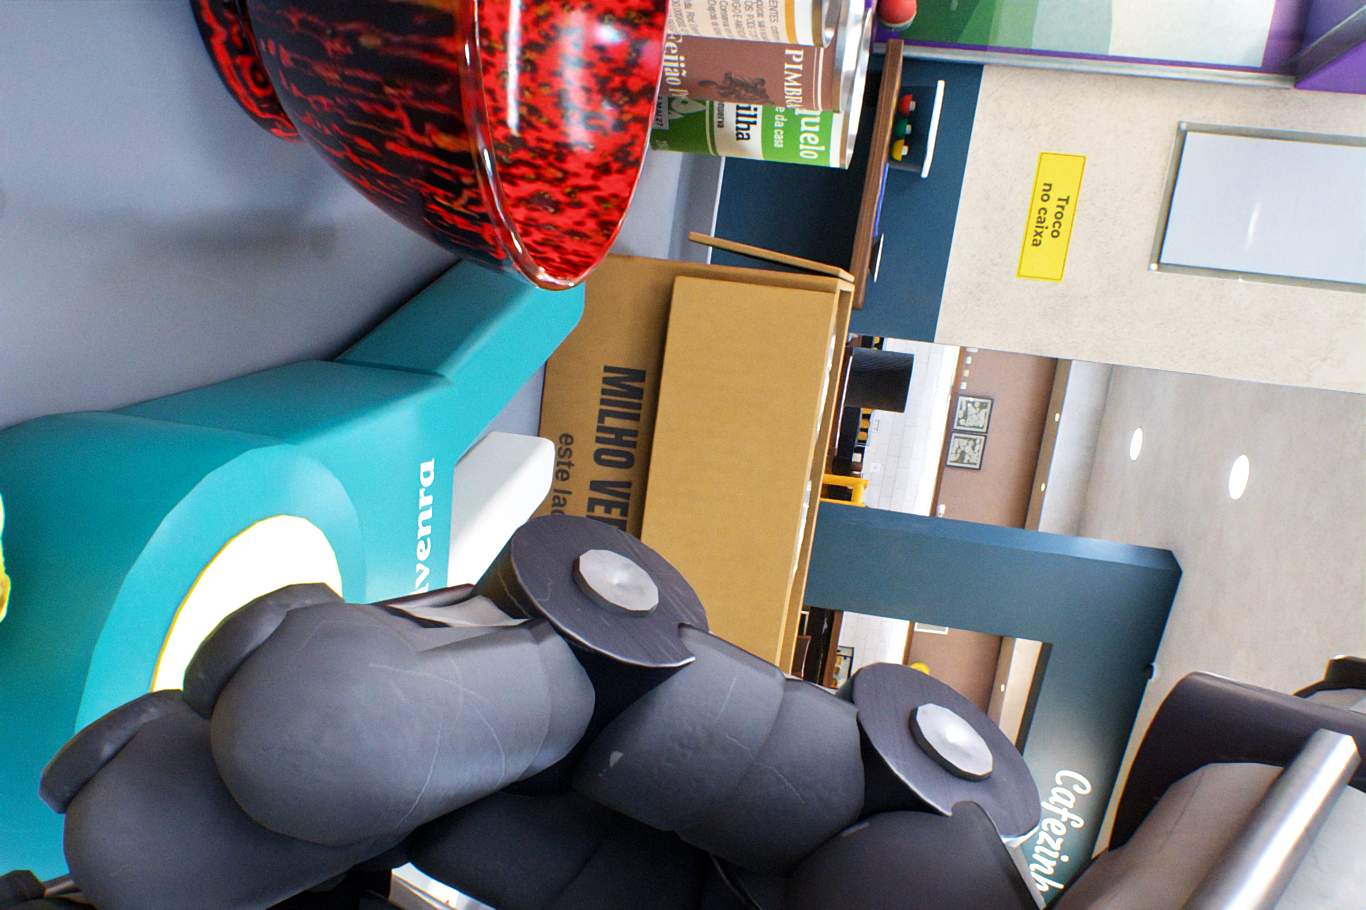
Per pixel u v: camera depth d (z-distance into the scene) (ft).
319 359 0.818
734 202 8.289
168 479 0.490
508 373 0.919
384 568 0.705
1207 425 19.196
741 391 1.311
